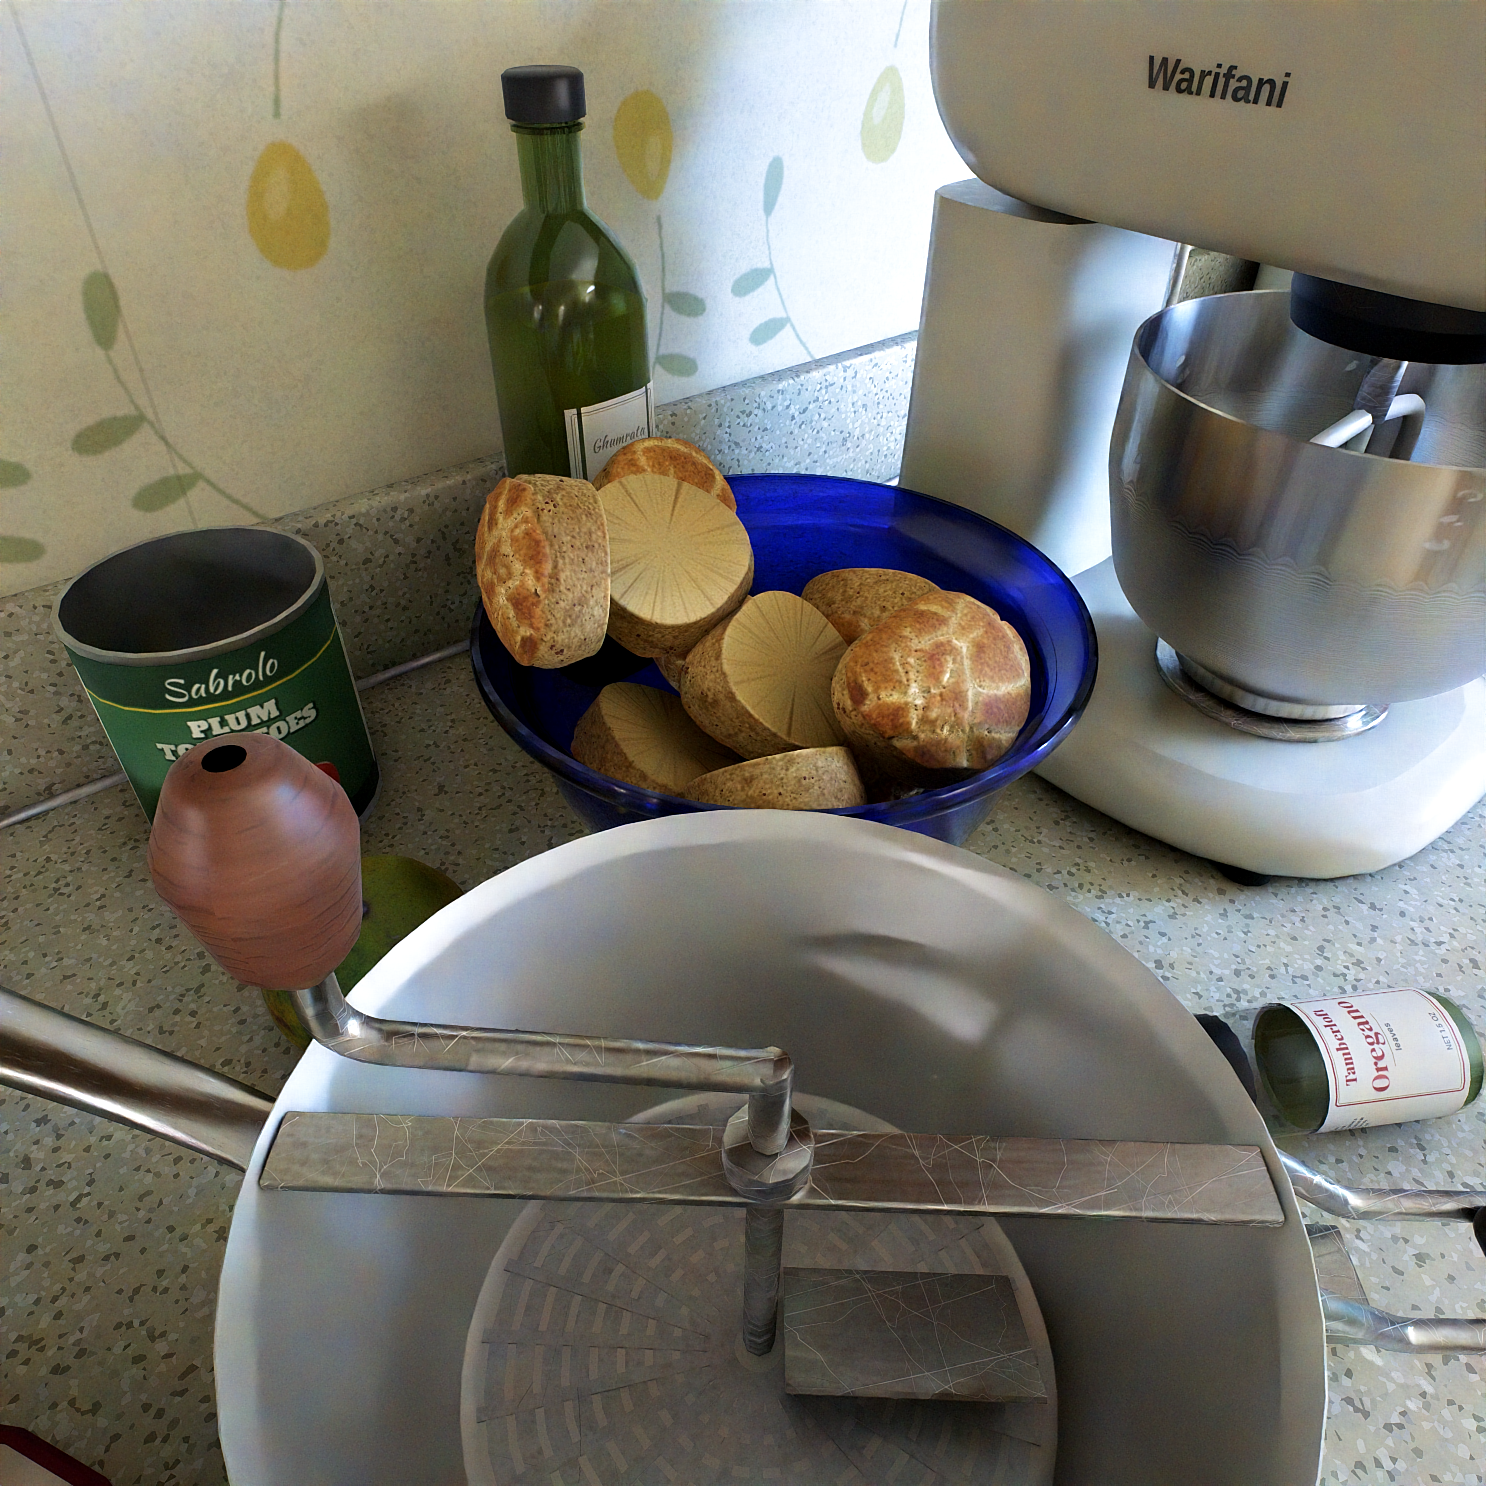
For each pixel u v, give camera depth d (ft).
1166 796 1.561
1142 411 1.448
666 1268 0.925
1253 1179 0.689
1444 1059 1.179
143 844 1.623
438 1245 0.862
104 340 1.480
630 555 1.333
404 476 1.857
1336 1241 0.786
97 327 1.468
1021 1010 0.909
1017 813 1.676
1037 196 1.552
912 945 0.958
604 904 0.944
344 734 1.571
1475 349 1.288
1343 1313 0.682
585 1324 0.889
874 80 2.046
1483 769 1.612
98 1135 1.252
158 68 1.367
